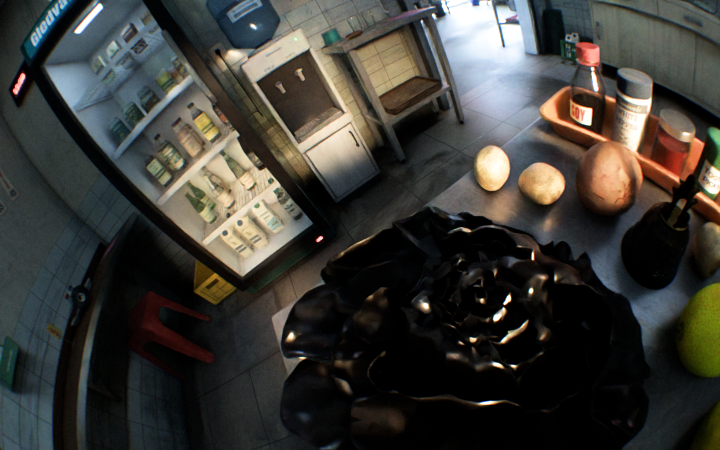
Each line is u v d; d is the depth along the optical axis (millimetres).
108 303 1011
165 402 970
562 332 127
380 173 1642
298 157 1639
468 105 1764
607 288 166
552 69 1684
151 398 900
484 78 1962
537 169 234
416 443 106
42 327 461
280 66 1091
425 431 115
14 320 290
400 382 131
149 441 675
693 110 749
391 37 1422
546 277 121
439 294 136
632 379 97
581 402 102
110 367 774
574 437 87
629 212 191
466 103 1792
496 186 272
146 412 800
